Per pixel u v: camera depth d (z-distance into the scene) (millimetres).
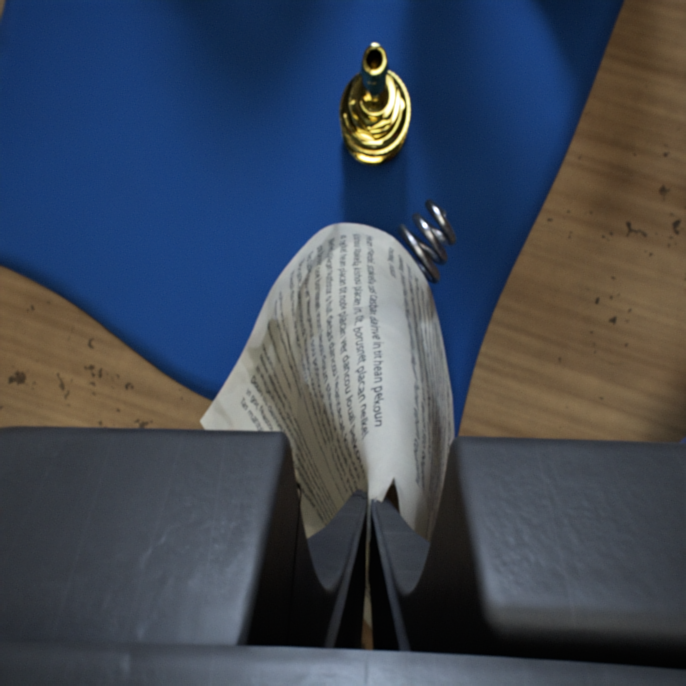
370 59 241
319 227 311
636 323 306
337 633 65
